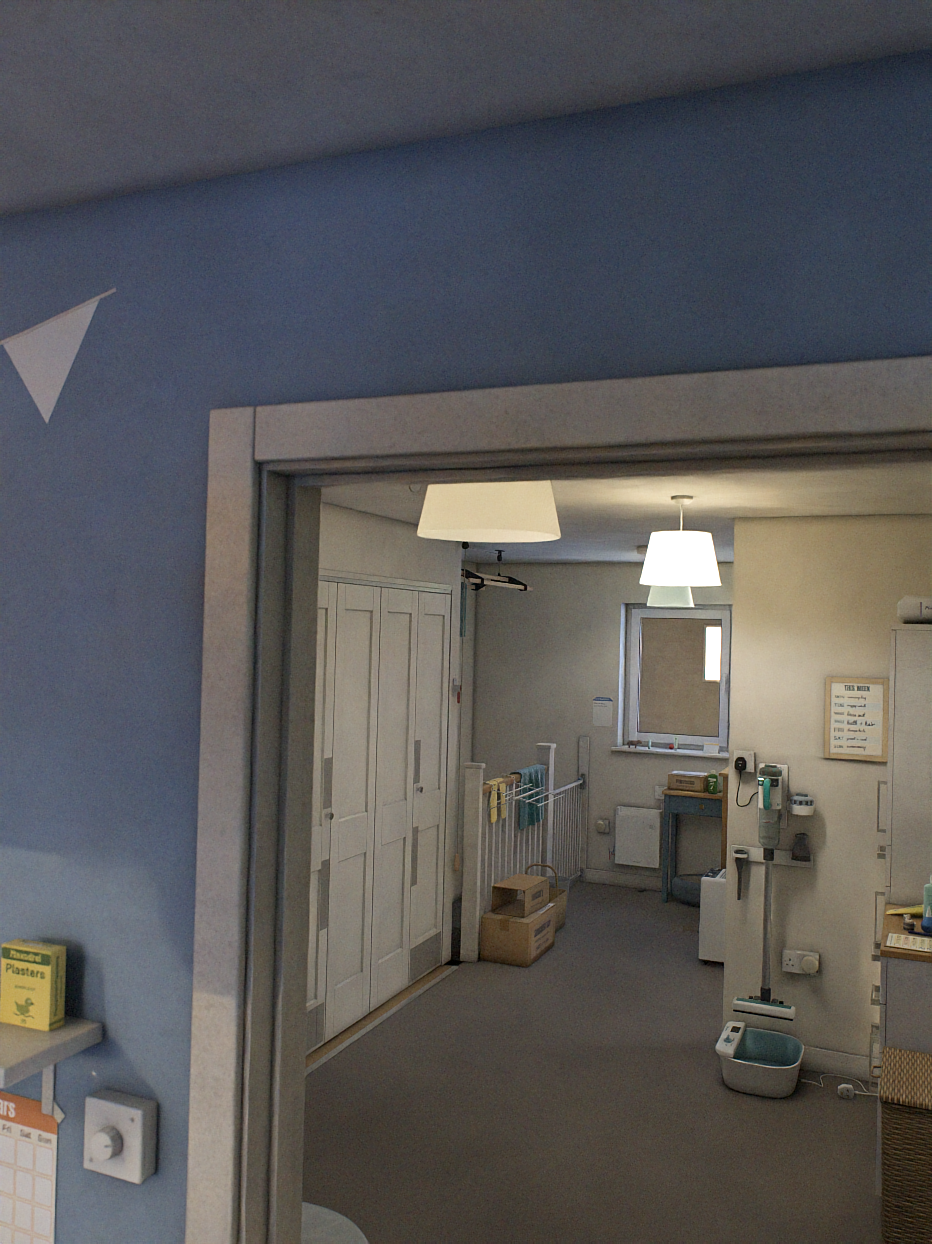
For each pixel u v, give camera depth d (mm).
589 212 1042
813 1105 4029
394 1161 3521
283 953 1219
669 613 7522
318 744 4410
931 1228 2759
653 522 4808
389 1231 3111
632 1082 4194
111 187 1260
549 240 1058
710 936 5708
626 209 1027
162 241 1255
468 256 1094
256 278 1199
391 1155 3561
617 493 3858
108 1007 1263
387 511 4647
